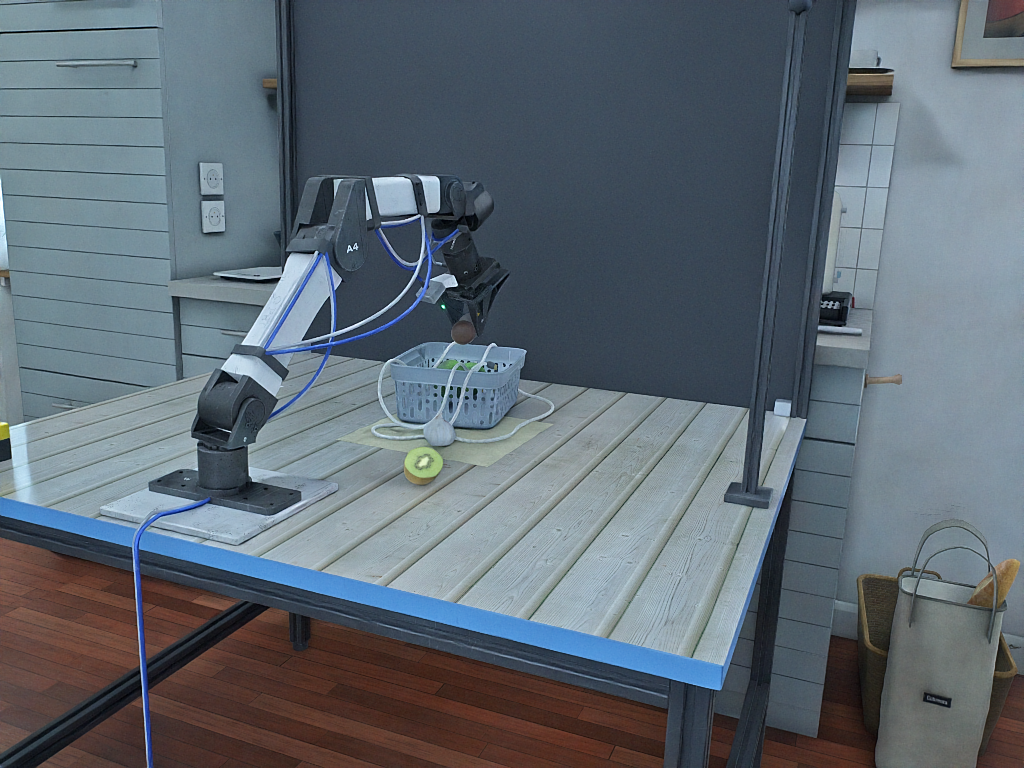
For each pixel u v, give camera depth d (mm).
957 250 2132
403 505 1164
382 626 960
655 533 1102
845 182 2189
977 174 2084
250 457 1334
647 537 1089
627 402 1744
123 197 2312
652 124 1693
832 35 1544
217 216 2421
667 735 854
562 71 1738
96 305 2425
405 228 1941
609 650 848
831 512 1797
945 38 2053
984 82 2041
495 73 1791
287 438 1434
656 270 1747
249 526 1053
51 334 2513
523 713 2023
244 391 1110
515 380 1638
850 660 2300
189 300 2320
